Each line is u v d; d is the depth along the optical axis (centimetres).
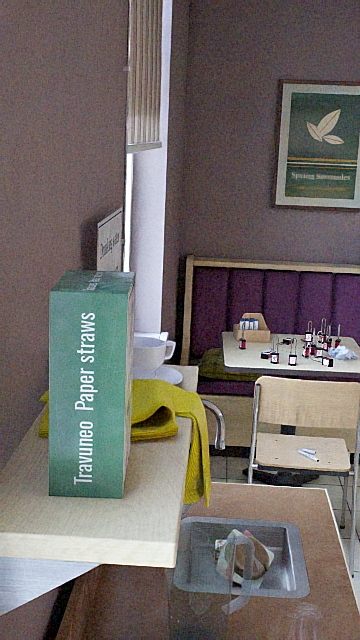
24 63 102.1
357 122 480.1
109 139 179.2
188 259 487.7
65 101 128.9
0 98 92.2
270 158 488.7
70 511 81.7
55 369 82.0
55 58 119.9
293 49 475.0
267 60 477.1
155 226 360.8
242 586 177.1
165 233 371.1
